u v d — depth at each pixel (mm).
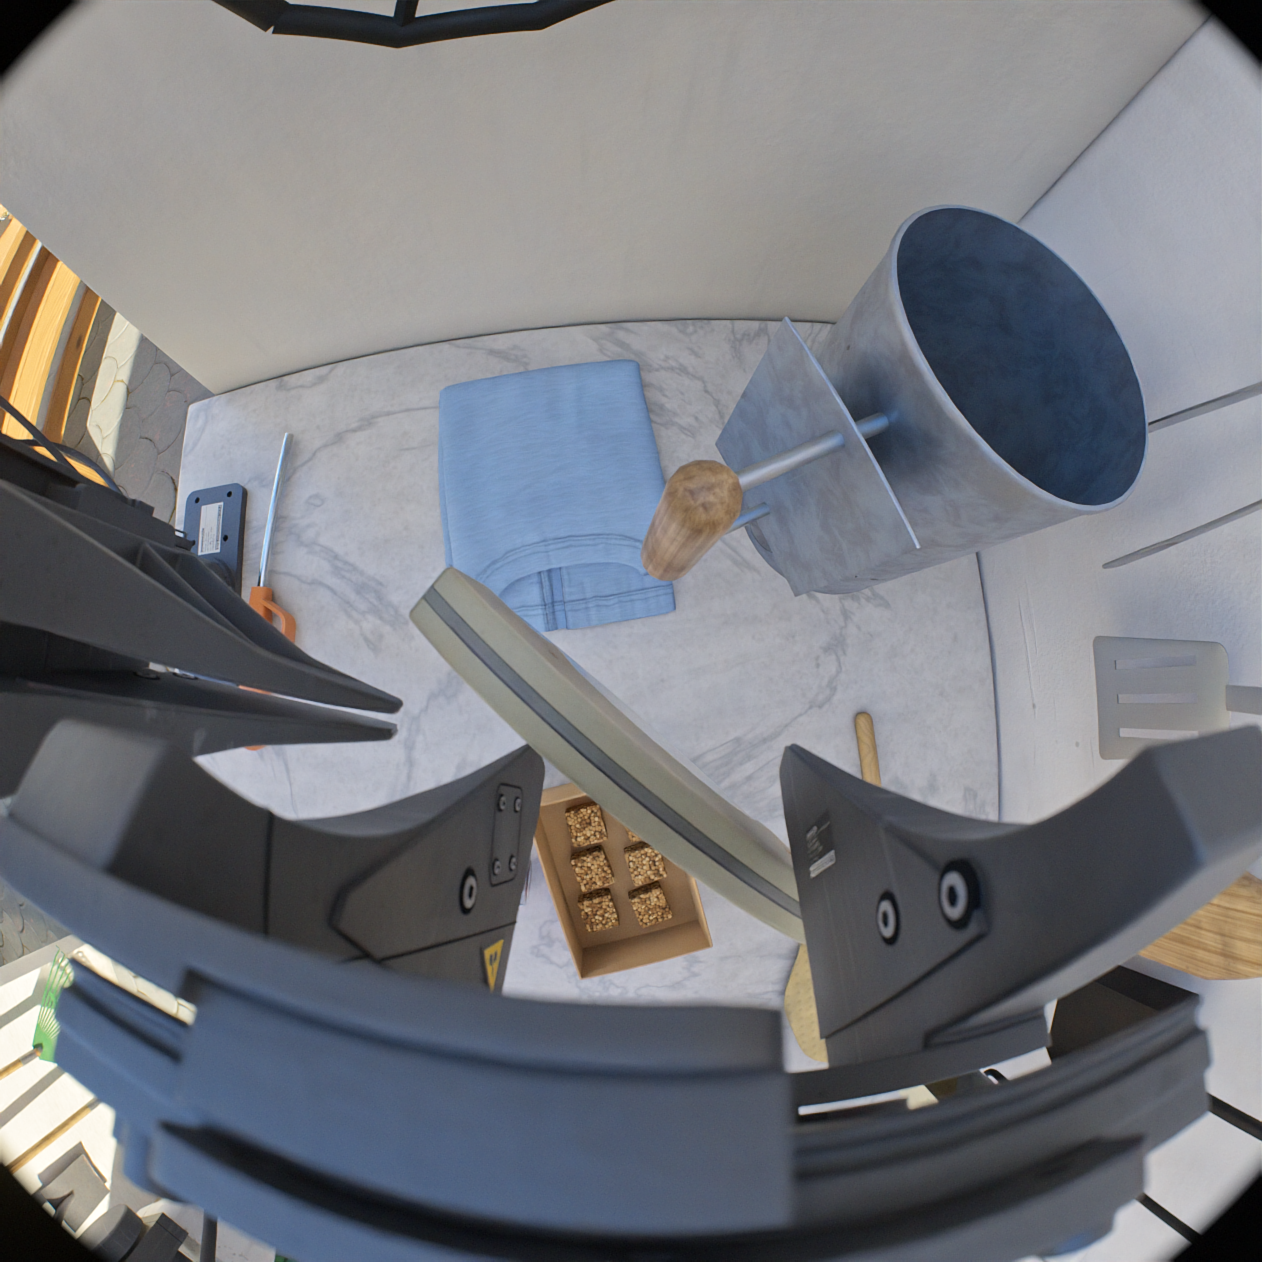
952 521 252
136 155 153
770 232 367
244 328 367
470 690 441
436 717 437
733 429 331
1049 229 292
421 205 296
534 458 441
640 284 430
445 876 80
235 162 201
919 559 320
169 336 334
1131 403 214
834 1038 88
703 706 454
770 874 125
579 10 131
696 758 449
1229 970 139
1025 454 316
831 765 112
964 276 264
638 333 480
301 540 440
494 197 304
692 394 478
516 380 441
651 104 239
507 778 112
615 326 479
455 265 369
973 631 479
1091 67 137
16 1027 527
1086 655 357
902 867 68
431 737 435
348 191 264
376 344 451
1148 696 290
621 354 476
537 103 229
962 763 467
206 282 295
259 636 132
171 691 99
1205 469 220
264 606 415
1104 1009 252
